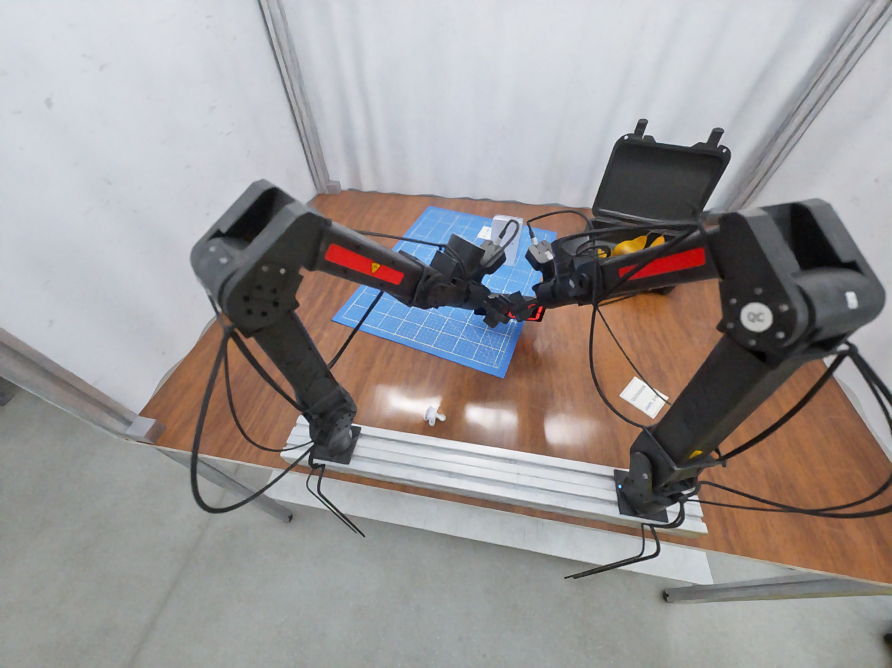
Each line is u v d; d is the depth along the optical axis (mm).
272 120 987
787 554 518
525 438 642
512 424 661
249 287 279
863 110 743
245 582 1166
